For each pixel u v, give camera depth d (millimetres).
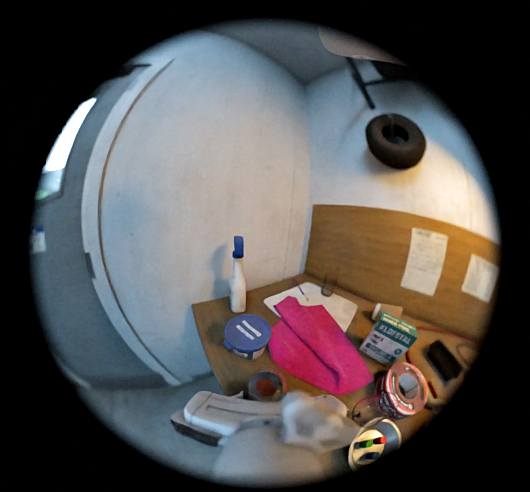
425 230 192
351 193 495
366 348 178
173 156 231
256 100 284
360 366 141
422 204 188
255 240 545
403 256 298
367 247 454
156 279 302
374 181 371
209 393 75
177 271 353
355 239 504
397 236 319
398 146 148
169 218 297
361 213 458
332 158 523
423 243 207
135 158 144
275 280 708
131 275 233
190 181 305
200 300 433
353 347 207
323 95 321
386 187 327
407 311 252
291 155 543
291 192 615
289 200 620
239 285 343
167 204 279
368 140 247
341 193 543
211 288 458
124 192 163
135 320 239
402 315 259
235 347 176
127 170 142
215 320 315
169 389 284
